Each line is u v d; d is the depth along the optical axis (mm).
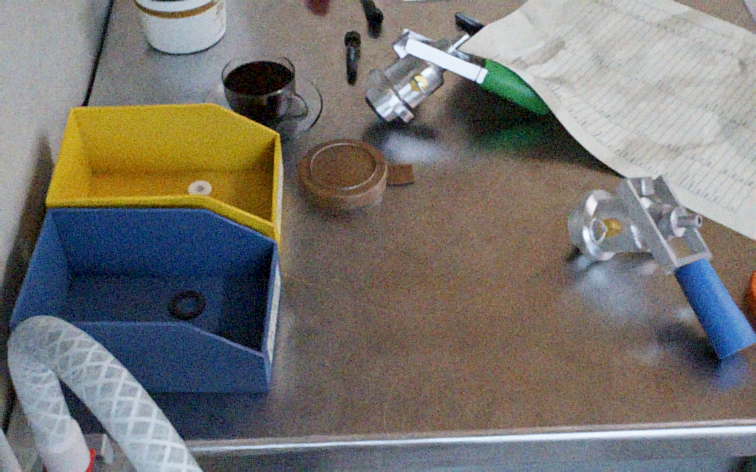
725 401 706
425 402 708
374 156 859
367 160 855
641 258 797
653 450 705
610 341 743
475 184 855
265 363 693
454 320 757
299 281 785
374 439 690
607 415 700
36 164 804
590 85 941
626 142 887
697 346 739
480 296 773
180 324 662
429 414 702
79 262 773
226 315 757
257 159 856
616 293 773
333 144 867
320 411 704
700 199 840
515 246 807
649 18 1013
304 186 841
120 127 825
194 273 780
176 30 957
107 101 934
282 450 690
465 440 691
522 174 863
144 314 759
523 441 693
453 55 880
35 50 811
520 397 710
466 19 1001
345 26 1010
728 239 810
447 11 1025
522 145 888
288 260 799
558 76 949
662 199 773
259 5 1036
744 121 906
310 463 701
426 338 746
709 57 969
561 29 1001
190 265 774
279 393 714
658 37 991
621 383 717
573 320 756
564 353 736
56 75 865
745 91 934
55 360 368
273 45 990
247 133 835
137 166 856
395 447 692
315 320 758
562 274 787
